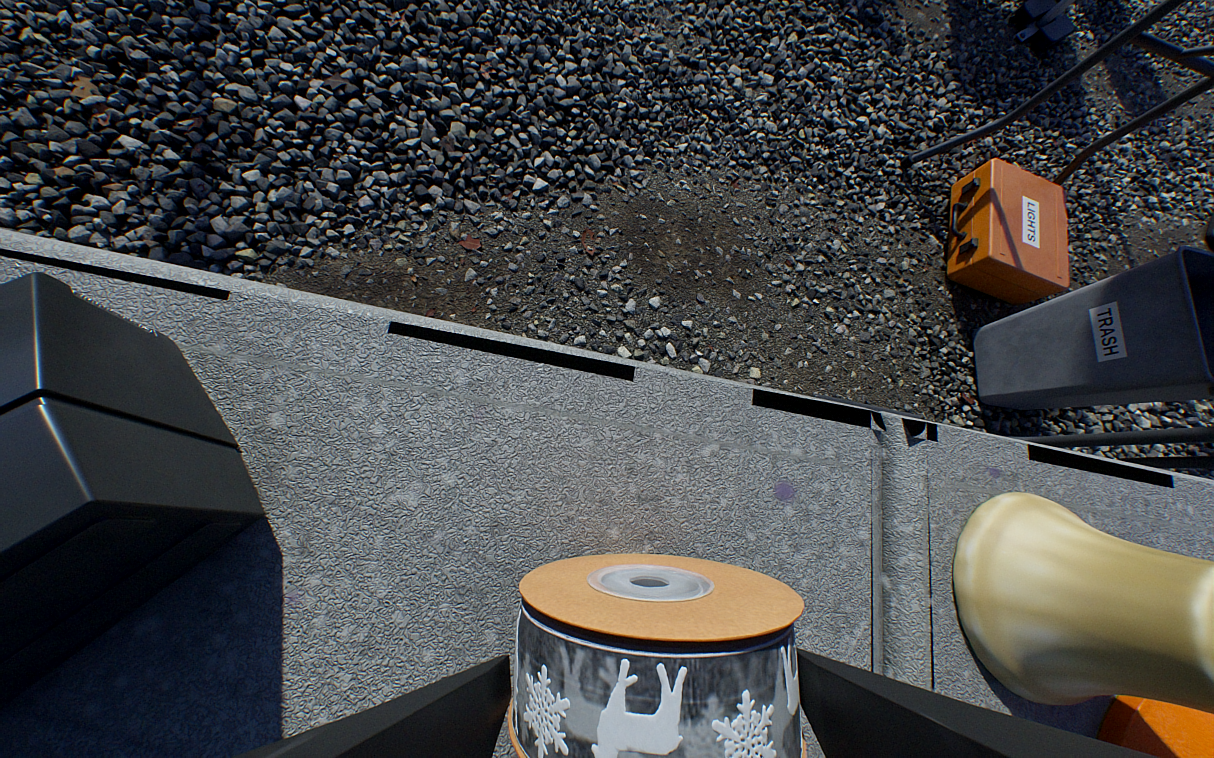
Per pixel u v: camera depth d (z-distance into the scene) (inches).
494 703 3.41
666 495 5.61
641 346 37.81
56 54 33.16
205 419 4.40
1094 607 5.10
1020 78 57.64
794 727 3.02
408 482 5.01
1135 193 56.87
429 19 40.33
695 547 5.55
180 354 4.70
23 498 2.67
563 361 5.69
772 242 42.97
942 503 6.47
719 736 2.62
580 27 43.75
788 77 48.23
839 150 47.49
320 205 34.47
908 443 6.69
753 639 2.97
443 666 4.71
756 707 2.76
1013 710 6.01
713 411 5.99
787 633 3.12
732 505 5.77
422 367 5.30
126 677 4.14
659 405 5.85
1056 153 55.55
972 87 55.38
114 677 4.13
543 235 37.96
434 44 39.63
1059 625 5.34
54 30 33.51
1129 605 4.87
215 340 4.89
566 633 3.03
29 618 3.14
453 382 5.34
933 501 6.44
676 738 2.59
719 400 6.05
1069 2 56.28
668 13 46.65
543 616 3.37
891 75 52.31
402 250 35.17
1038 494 6.87
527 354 5.61
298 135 35.64
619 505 5.46
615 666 2.73
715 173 43.32
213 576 4.45
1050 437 33.38
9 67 31.95
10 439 2.74
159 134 32.92
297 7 37.48
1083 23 63.10
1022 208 44.52
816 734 3.17
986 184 44.99
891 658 6.12
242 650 4.37
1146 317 32.04
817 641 5.63
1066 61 59.89
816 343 41.56
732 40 47.66
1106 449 46.84
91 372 3.37
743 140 45.20
